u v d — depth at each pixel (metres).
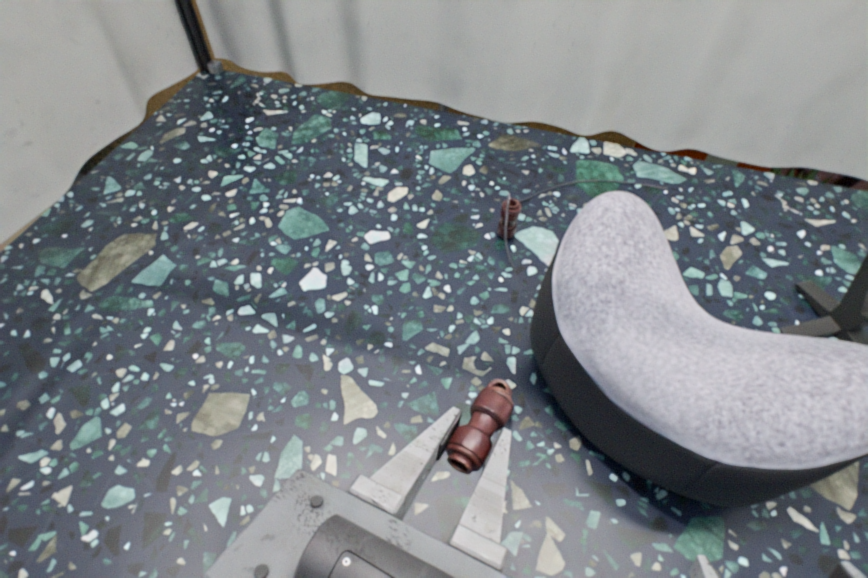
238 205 0.703
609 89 0.751
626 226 0.435
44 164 0.675
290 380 0.541
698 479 0.390
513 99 0.796
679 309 0.417
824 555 0.444
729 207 0.712
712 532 0.454
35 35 0.638
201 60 0.896
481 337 0.577
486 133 0.810
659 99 0.737
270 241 0.663
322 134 0.804
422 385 0.539
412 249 0.657
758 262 0.651
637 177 0.749
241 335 0.575
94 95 0.735
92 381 0.538
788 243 0.672
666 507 0.467
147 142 0.786
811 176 1.595
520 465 0.489
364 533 0.214
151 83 0.855
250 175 0.742
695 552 0.444
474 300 0.608
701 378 0.378
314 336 0.575
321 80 0.890
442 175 0.747
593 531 0.454
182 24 0.857
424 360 0.558
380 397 0.530
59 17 0.655
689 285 0.626
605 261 0.423
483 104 0.819
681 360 0.390
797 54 0.642
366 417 0.517
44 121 0.675
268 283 0.620
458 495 0.471
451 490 0.474
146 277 0.624
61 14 0.655
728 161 1.256
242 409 0.520
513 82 0.773
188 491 0.471
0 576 0.427
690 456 0.379
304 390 0.534
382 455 0.493
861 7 0.586
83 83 0.714
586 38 0.703
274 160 0.763
